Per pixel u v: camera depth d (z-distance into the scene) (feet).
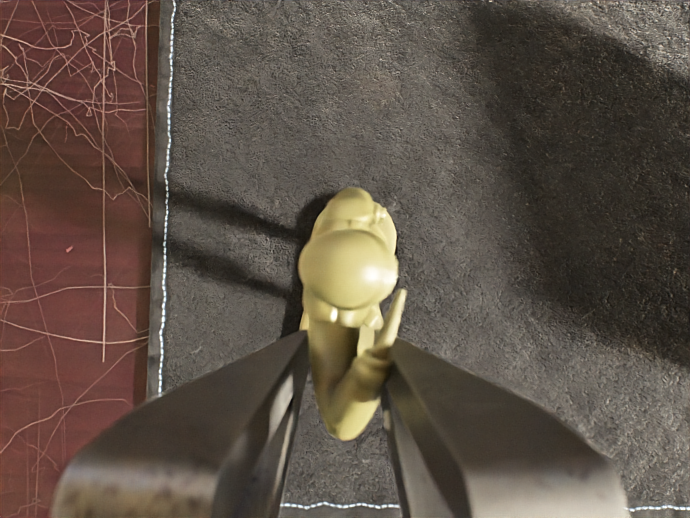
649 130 0.837
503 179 0.831
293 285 0.820
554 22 0.848
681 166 0.834
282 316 0.817
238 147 0.833
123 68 0.854
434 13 0.848
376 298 0.350
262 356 0.384
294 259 0.822
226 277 0.820
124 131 0.848
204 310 0.817
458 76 0.841
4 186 0.841
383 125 0.836
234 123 0.835
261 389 0.321
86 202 0.840
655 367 0.814
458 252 0.824
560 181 0.831
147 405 0.289
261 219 0.826
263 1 0.848
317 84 0.840
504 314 0.818
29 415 0.819
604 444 0.806
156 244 0.823
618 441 0.807
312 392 0.809
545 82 0.841
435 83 0.841
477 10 0.848
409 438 0.385
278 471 0.364
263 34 0.844
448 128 0.836
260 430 0.301
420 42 0.845
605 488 0.225
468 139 0.835
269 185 0.829
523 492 0.224
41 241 0.836
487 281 0.821
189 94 0.838
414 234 0.825
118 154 0.845
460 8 0.848
